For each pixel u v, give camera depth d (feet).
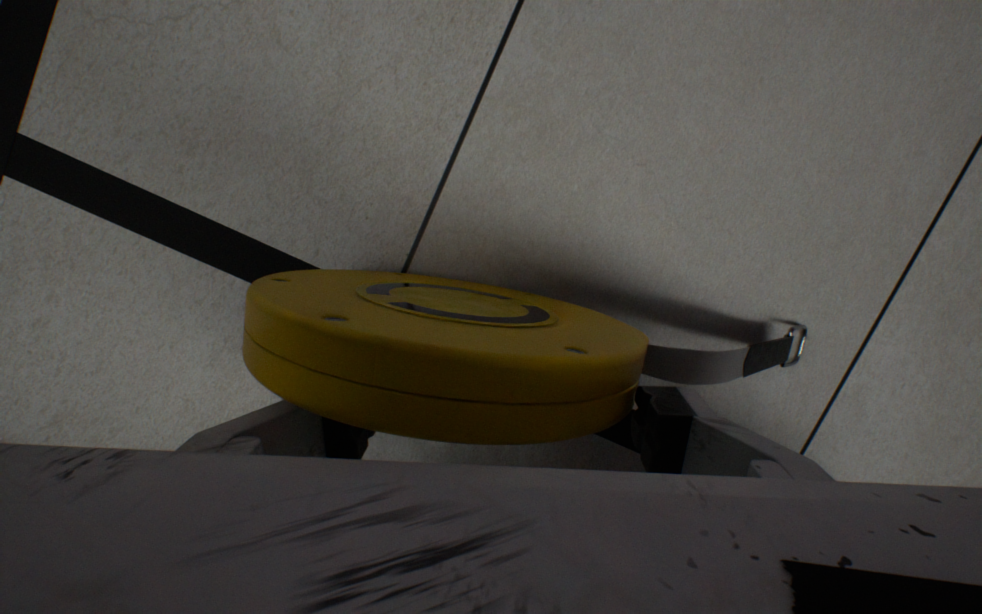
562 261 0.683
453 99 0.638
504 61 0.635
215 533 0.170
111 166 0.626
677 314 0.706
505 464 0.728
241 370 0.680
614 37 0.638
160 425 0.685
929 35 0.663
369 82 0.629
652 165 0.668
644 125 0.659
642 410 0.365
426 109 0.638
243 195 0.642
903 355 0.739
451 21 0.623
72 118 0.614
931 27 0.661
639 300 0.699
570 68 0.641
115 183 0.629
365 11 0.614
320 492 0.193
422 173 0.651
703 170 0.674
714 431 0.309
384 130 0.639
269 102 0.625
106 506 0.181
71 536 0.166
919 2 0.655
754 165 0.677
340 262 0.664
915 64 0.668
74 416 0.676
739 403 0.735
